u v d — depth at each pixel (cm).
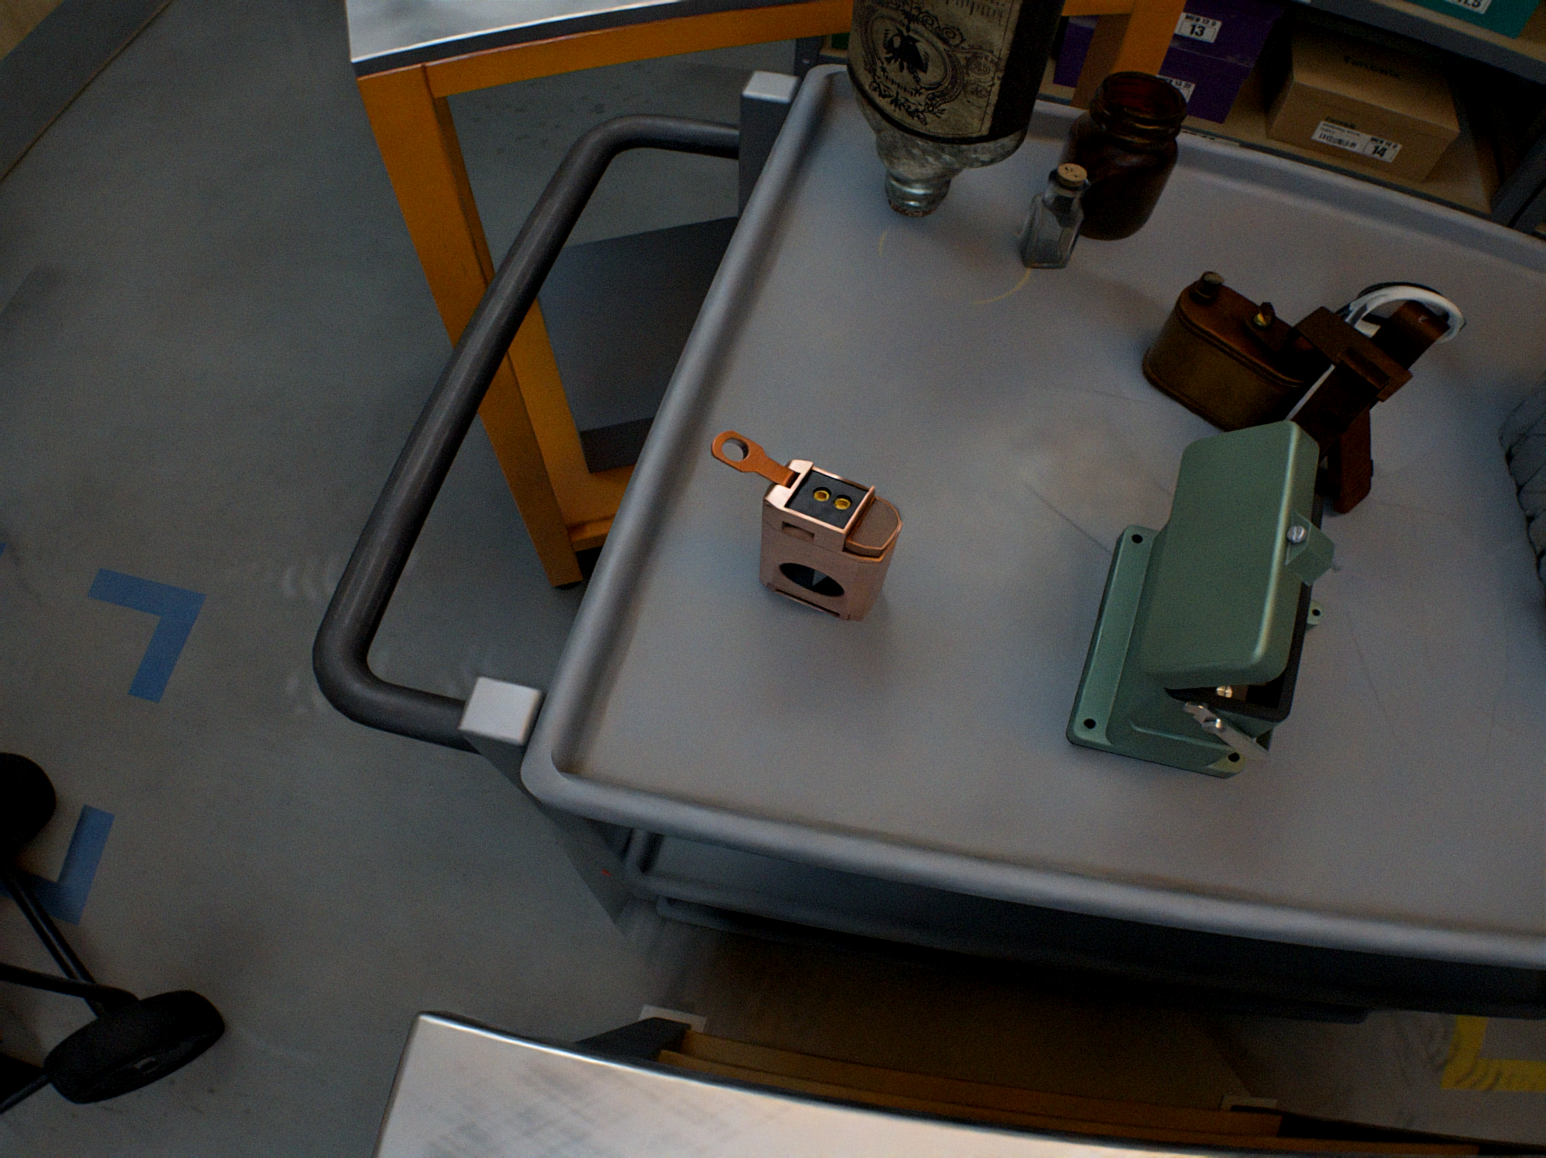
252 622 132.6
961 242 52.5
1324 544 33.5
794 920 71.7
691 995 117.3
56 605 132.4
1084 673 43.6
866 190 53.6
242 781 124.7
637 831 73.4
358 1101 110.5
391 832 123.3
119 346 148.5
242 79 172.2
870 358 49.6
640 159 163.5
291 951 117.1
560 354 119.2
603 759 42.2
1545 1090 112.1
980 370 49.5
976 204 53.5
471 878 121.6
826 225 52.6
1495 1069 113.6
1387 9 126.5
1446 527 47.3
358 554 47.4
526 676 131.2
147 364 147.3
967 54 39.7
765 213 50.2
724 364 49.0
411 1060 34.7
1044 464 47.7
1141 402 49.2
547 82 170.8
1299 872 41.1
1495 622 45.5
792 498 38.3
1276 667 32.3
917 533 46.3
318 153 164.0
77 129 168.1
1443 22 125.9
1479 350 51.6
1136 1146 34.2
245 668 130.2
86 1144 105.1
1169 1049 115.7
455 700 45.4
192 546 136.3
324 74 172.2
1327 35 153.3
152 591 133.6
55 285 153.2
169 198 160.3
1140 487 47.5
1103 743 41.9
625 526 43.6
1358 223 54.6
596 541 124.8
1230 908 38.4
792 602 44.9
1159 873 41.0
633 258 124.7
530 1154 33.5
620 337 120.3
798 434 47.9
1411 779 42.6
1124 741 41.0
